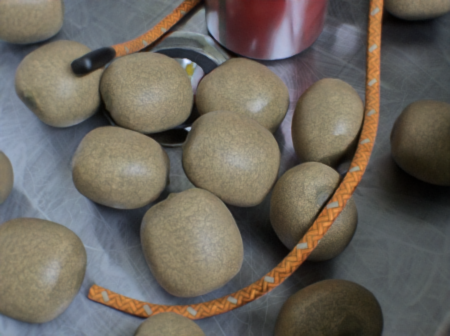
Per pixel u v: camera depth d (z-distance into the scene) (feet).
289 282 1.116
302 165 1.063
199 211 1.017
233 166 1.051
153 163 1.097
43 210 1.186
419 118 1.152
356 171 1.030
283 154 1.261
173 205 1.029
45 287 0.986
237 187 1.062
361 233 1.169
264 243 1.156
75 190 1.210
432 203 1.205
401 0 1.377
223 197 1.079
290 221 1.041
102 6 1.476
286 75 1.371
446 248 1.155
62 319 1.074
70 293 1.021
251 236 1.163
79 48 1.242
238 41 1.355
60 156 1.251
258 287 1.020
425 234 1.170
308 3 1.279
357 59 1.398
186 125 1.296
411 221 1.184
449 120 1.147
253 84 1.183
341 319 0.917
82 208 1.189
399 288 1.113
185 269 1.009
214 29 1.387
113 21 1.450
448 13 1.479
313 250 1.039
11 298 0.989
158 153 1.124
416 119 1.154
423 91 1.352
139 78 1.184
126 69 1.196
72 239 1.034
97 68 1.196
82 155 1.090
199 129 1.088
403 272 1.129
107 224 1.172
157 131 1.226
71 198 1.200
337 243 1.028
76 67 1.172
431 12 1.387
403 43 1.426
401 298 1.103
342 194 1.003
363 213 1.192
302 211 1.024
